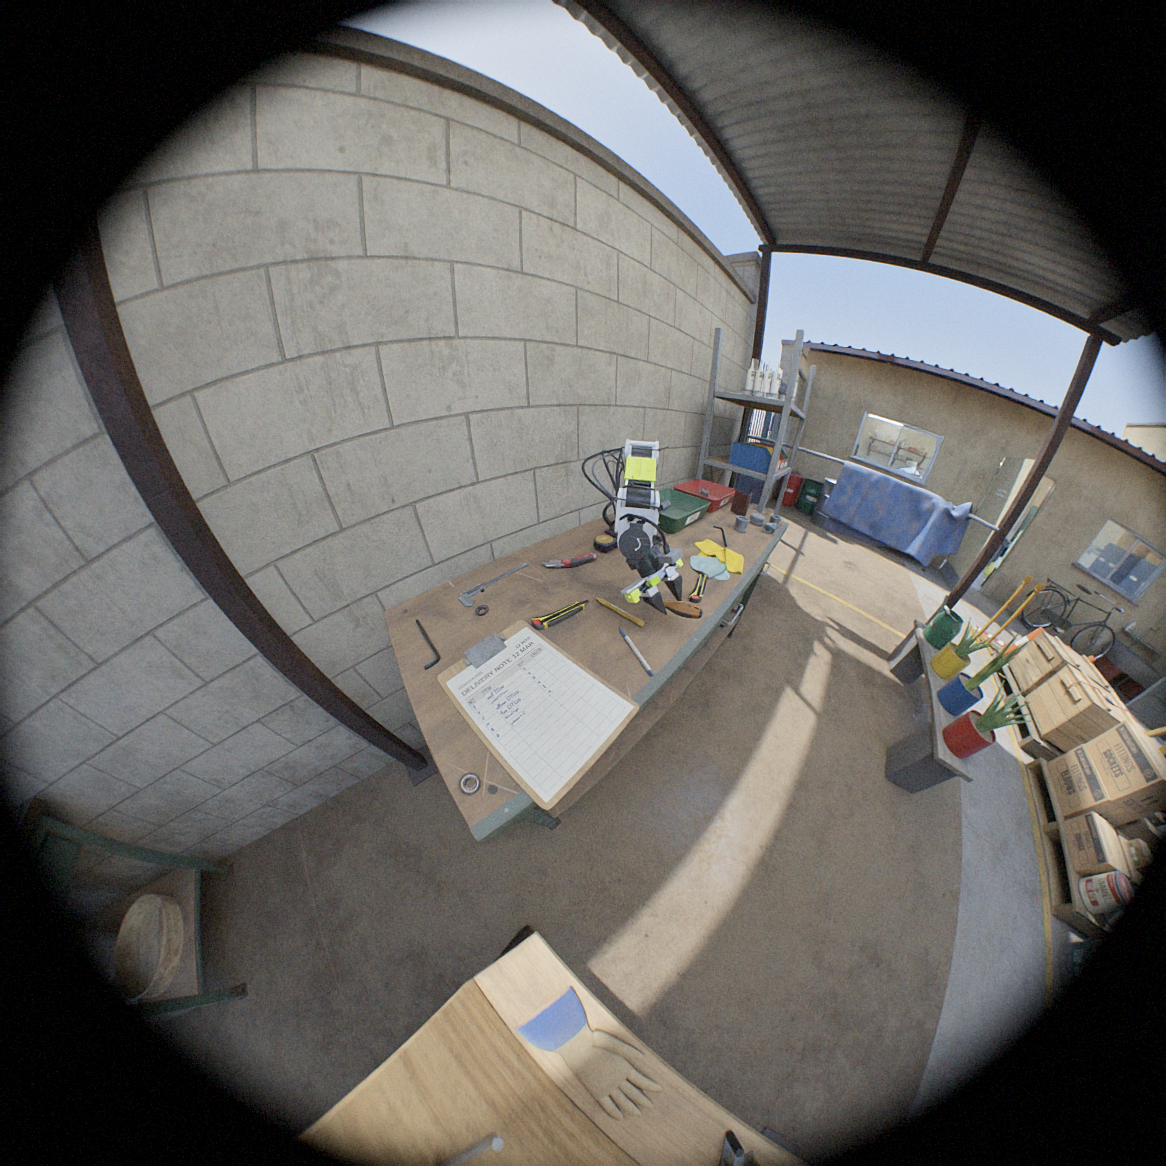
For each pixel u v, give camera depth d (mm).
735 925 459
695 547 865
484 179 225
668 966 386
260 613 359
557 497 967
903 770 648
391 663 773
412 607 627
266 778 493
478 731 382
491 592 677
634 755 1043
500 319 501
